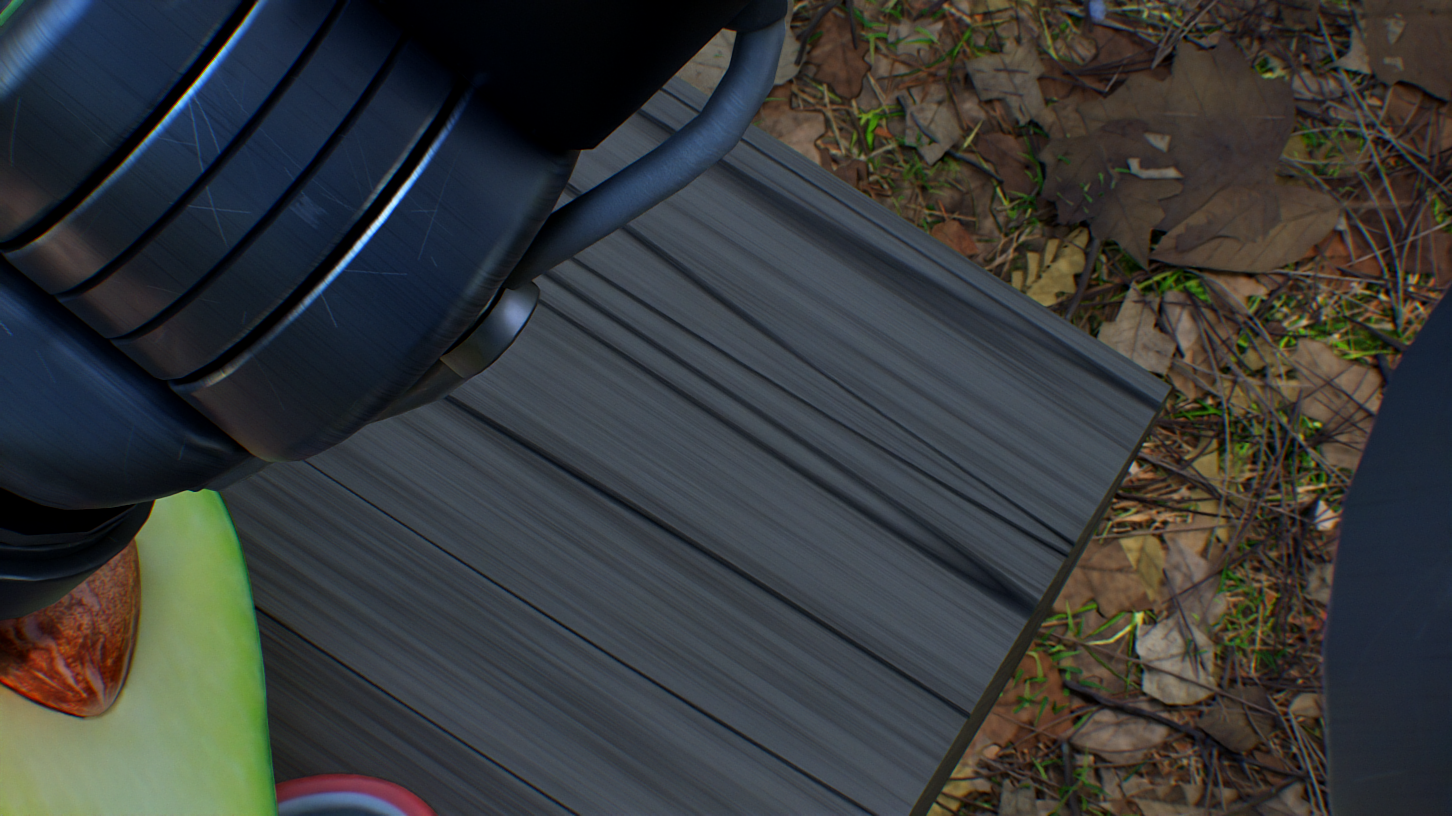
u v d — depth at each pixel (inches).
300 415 20.29
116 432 21.19
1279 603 62.62
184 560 27.42
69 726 26.91
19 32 19.37
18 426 21.09
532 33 19.56
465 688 28.60
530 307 21.12
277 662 28.55
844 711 28.80
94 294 20.17
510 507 29.14
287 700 28.45
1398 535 12.06
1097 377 29.96
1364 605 12.10
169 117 19.50
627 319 29.78
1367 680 12.04
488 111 20.11
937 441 29.65
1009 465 29.63
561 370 29.58
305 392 20.17
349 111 19.72
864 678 28.91
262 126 19.58
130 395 21.14
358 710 28.47
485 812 28.28
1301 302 64.57
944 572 29.27
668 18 19.42
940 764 28.80
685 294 29.90
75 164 19.58
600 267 29.92
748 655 28.89
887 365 29.84
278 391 20.22
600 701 28.66
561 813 28.33
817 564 29.20
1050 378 29.92
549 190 20.21
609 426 29.45
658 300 29.86
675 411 29.54
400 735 28.43
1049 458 29.68
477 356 21.08
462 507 29.11
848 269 30.10
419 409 29.36
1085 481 29.64
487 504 29.14
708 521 29.25
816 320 29.92
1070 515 29.53
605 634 28.85
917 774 28.68
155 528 27.44
